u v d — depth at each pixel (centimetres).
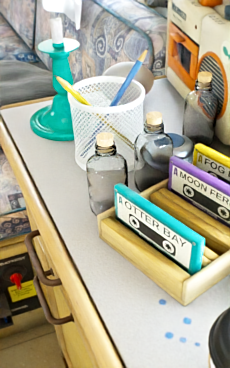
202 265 37.6
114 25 98.7
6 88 117.8
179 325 36.2
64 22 123.3
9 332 121.4
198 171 41.6
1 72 126.2
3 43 174.8
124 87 51.1
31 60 166.7
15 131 61.1
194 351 34.4
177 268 37.3
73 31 117.4
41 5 140.3
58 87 57.6
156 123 44.2
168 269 37.2
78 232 45.1
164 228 37.0
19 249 102.5
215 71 53.7
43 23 141.2
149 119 44.0
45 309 64.5
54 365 115.3
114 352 34.7
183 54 68.3
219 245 40.3
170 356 34.1
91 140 49.7
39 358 117.0
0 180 105.0
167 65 71.0
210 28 52.8
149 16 95.0
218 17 53.1
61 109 59.2
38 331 123.4
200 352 34.3
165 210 44.4
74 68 120.1
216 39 51.8
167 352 34.4
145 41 88.7
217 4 56.8
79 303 38.4
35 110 65.7
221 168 43.7
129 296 38.7
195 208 43.2
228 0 58.4
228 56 49.6
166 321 36.6
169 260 38.0
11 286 108.9
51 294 91.7
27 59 166.5
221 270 38.4
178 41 60.6
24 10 159.2
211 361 25.1
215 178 40.7
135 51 90.4
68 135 58.4
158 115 44.1
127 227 42.1
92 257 42.4
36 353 118.2
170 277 37.0
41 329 123.9
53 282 53.6
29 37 161.8
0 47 171.7
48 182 51.8
